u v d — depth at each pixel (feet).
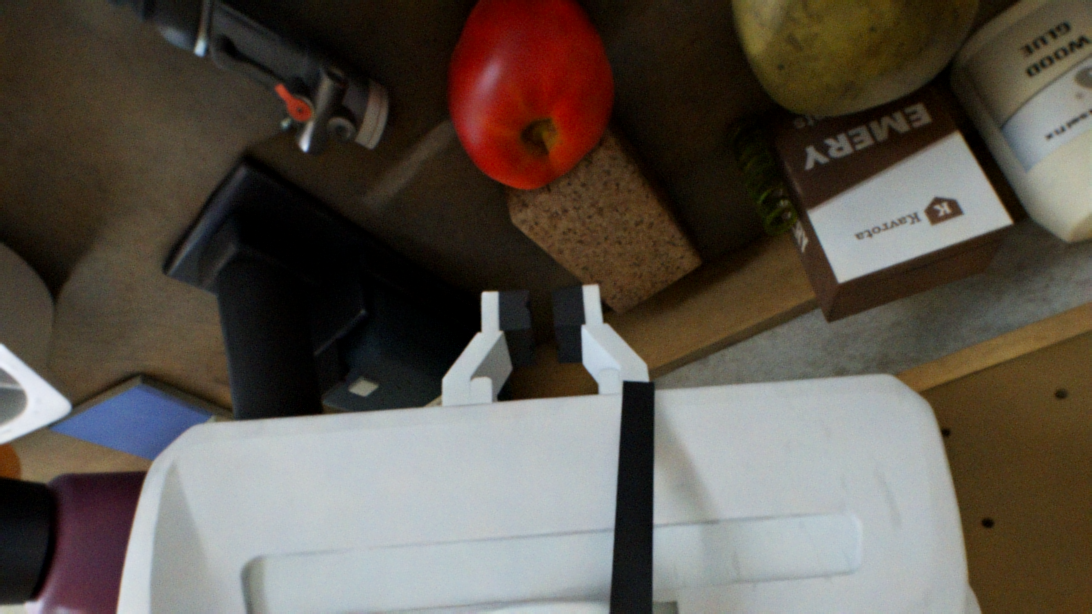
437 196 0.921
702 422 0.446
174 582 0.391
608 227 0.944
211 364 1.179
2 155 0.724
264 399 0.789
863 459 0.433
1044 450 0.878
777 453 0.435
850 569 0.408
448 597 0.405
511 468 0.434
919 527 0.410
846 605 0.389
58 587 0.530
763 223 0.881
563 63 0.611
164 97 0.703
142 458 1.455
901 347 1.070
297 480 0.433
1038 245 1.006
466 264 1.074
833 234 0.827
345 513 0.422
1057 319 0.899
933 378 0.959
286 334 0.837
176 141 0.754
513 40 0.597
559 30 0.599
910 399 0.452
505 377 0.568
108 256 0.892
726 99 0.872
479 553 0.417
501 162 0.690
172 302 1.005
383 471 0.434
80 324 1.006
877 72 0.633
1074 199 0.763
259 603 0.405
